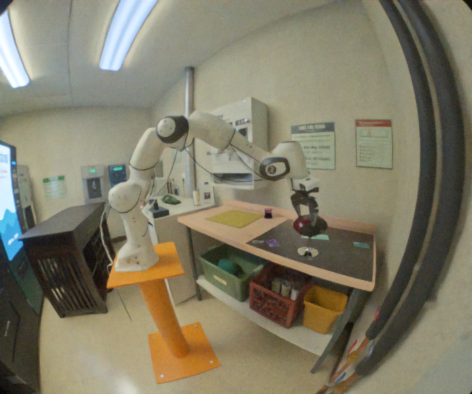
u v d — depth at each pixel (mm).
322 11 617
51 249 797
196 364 786
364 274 479
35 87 754
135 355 766
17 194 834
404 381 76
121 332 939
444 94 85
